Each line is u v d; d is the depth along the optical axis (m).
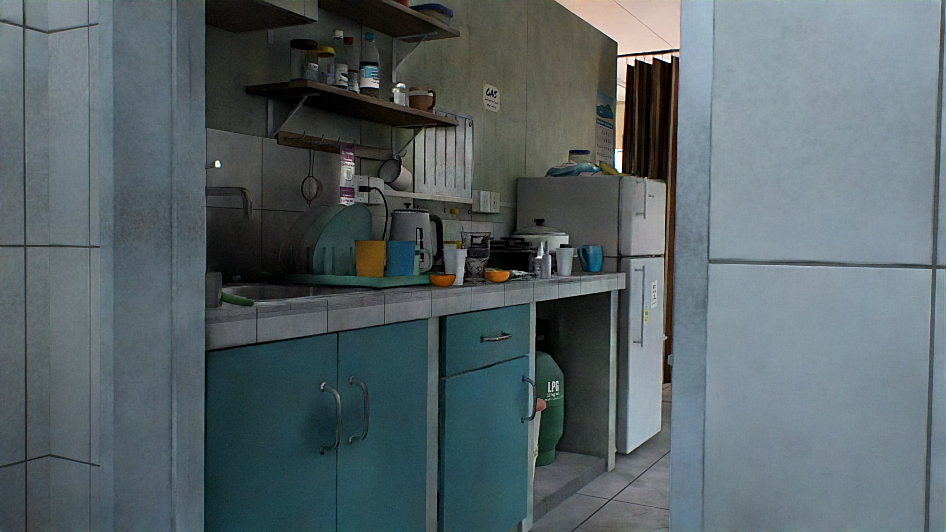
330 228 2.155
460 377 2.150
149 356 1.164
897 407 0.656
